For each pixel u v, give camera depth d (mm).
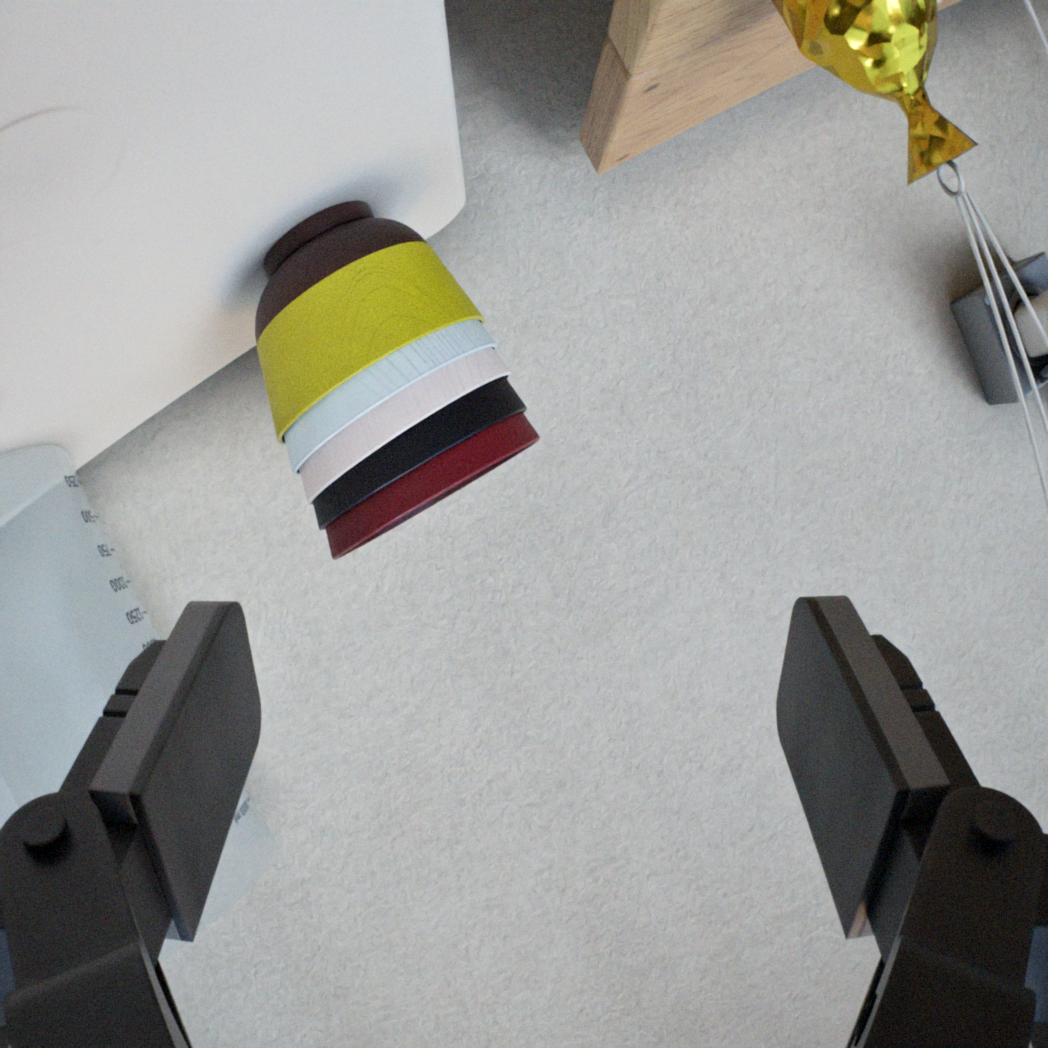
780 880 545
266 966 546
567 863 543
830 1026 552
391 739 538
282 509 530
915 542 533
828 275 524
